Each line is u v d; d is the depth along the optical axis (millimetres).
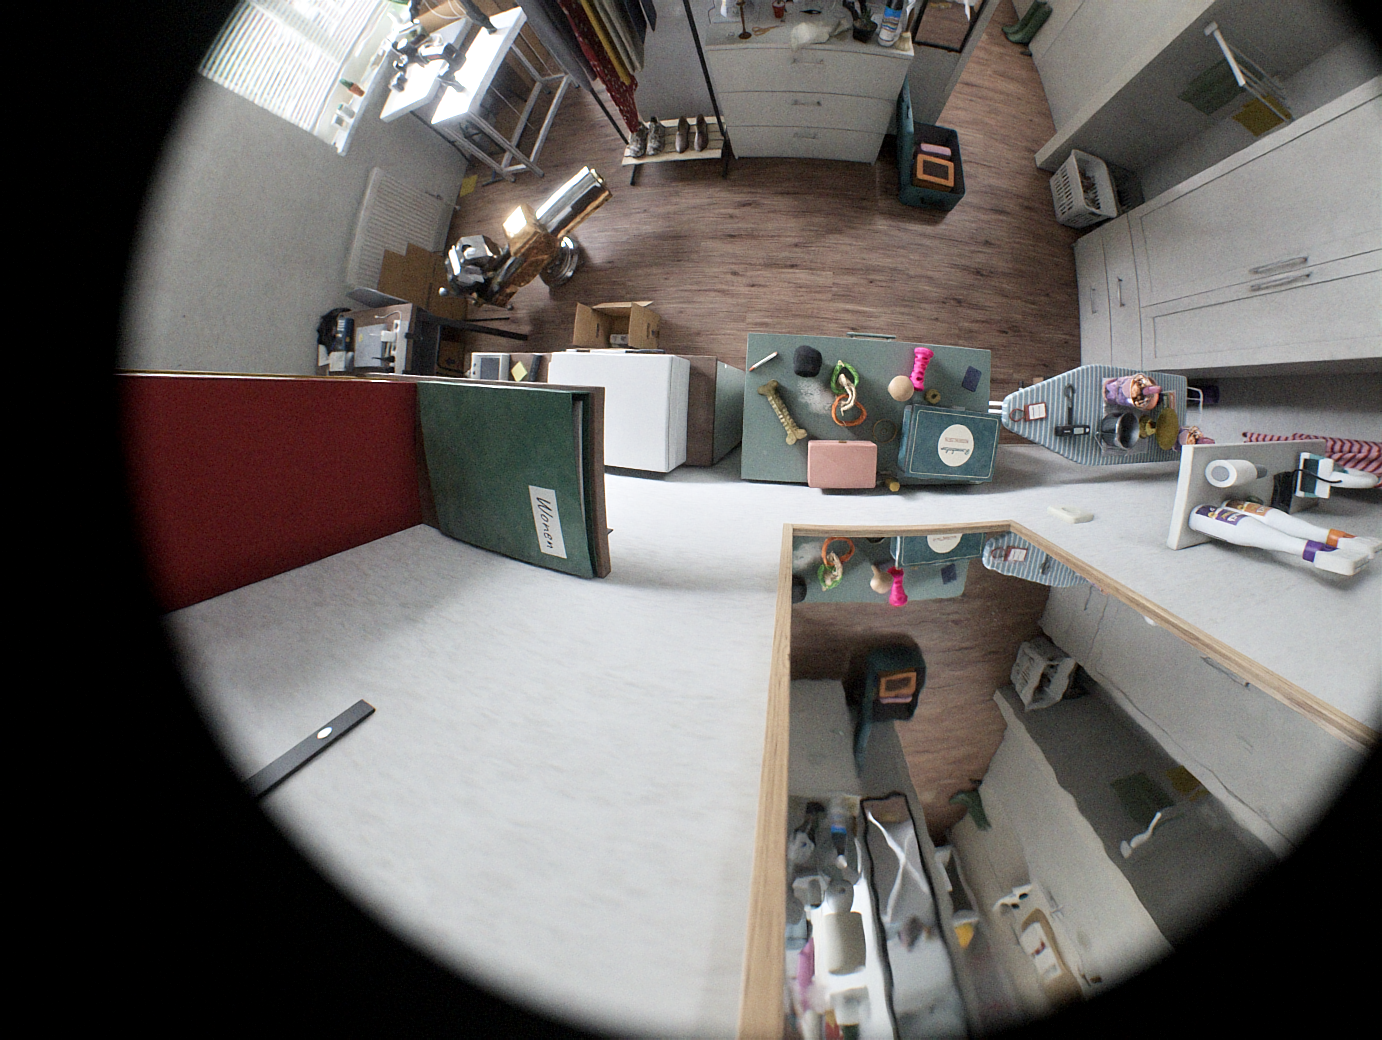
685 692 184
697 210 1585
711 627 266
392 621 153
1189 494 325
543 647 194
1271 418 735
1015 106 1585
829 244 1585
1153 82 768
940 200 1477
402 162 1120
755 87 1065
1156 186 1229
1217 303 752
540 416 282
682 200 1585
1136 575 294
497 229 1585
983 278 1585
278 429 142
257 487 118
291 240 656
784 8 806
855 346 785
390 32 745
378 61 731
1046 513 566
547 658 184
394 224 1136
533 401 280
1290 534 210
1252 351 630
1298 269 453
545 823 74
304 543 155
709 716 166
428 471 315
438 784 68
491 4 977
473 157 1585
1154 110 895
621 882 59
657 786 110
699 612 287
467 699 124
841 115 1212
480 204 1585
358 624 132
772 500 672
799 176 1585
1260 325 598
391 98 865
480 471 290
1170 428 626
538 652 187
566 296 1585
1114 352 1304
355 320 845
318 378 202
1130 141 1135
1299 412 619
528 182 1585
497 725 116
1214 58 532
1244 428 857
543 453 286
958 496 717
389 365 829
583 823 80
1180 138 967
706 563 390
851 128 1292
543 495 292
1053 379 728
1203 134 865
